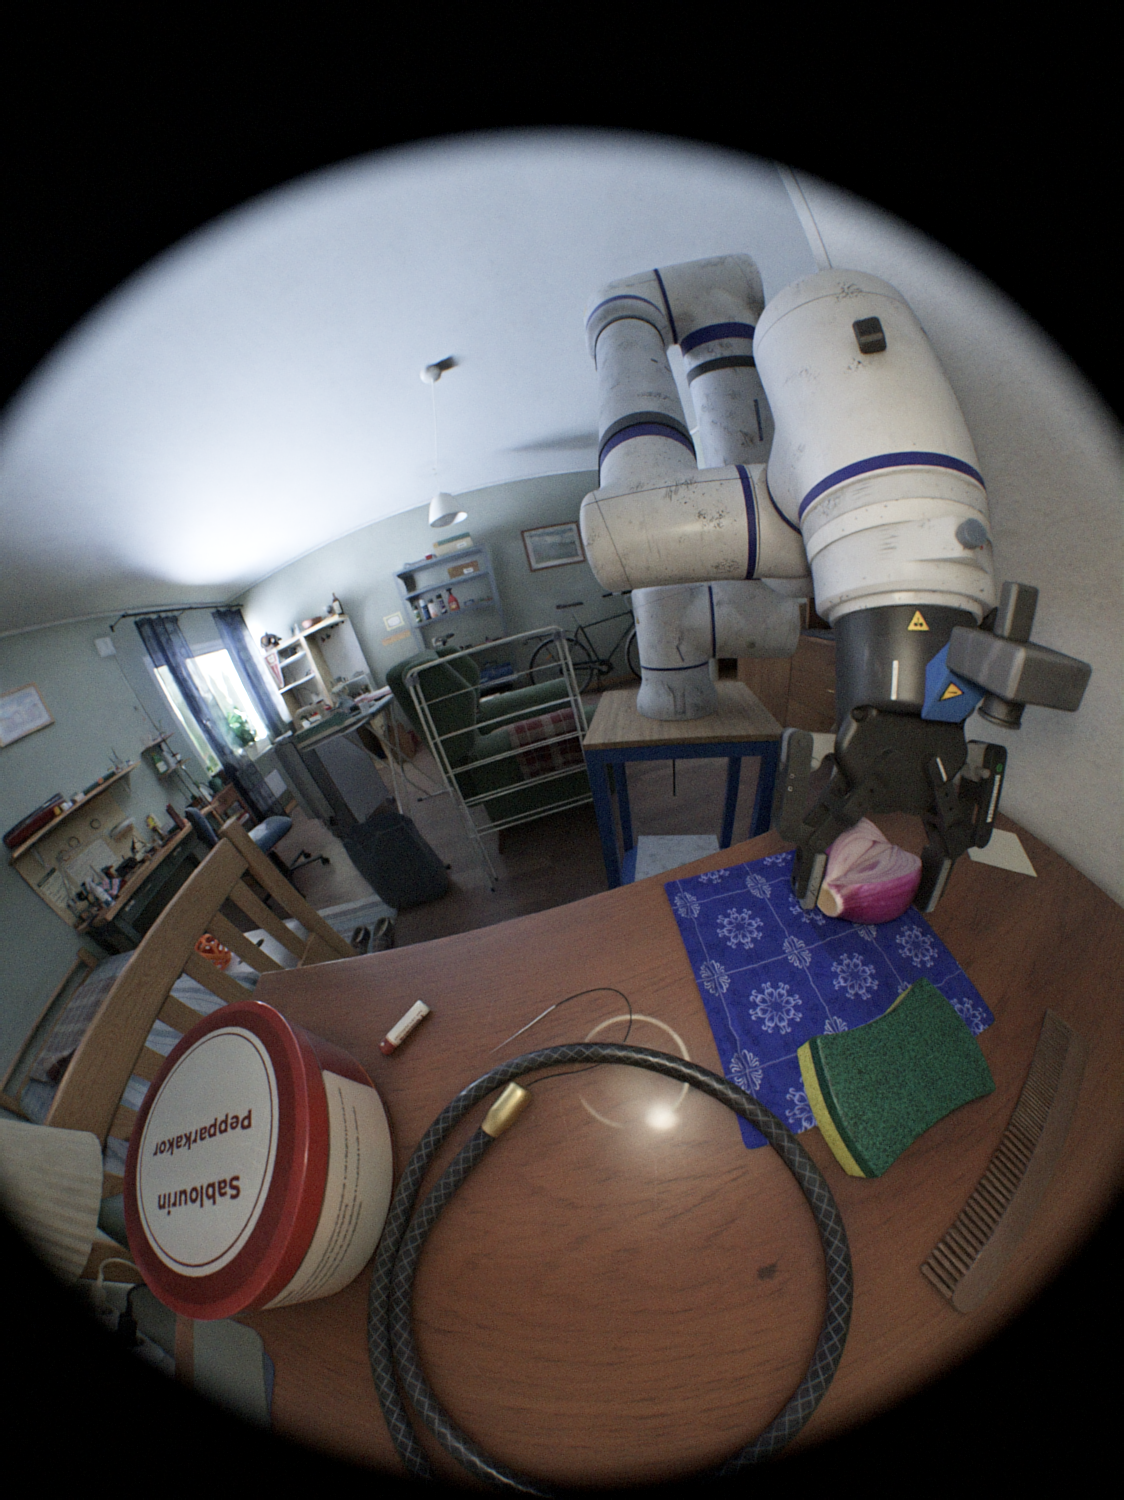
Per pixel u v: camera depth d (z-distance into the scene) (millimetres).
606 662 3233
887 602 84
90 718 910
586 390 1103
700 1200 82
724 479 155
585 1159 109
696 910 212
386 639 2951
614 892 245
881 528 69
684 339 192
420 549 2545
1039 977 71
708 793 1672
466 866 1636
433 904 1460
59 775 700
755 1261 52
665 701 657
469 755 1395
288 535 1753
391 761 1709
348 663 2954
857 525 77
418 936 1316
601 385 197
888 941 145
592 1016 172
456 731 1214
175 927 386
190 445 445
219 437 513
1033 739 129
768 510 150
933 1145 55
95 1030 165
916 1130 55
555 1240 78
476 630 3137
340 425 873
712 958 181
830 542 93
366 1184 85
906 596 76
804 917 181
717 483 158
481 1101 140
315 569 2361
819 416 62
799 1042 125
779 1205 68
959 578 56
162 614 1440
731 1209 74
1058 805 112
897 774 110
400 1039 171
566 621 3263
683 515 178
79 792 834
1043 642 94
